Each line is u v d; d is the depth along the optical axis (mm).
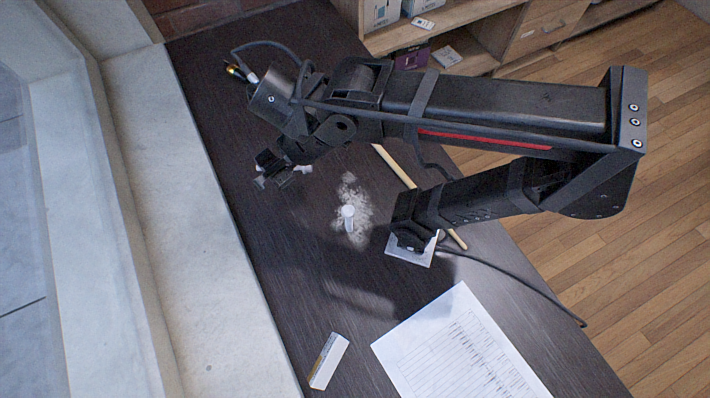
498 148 300
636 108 245
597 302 1178
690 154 1453
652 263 1241
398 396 527
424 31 1158
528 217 1319
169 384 477
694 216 1325
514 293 597
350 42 876
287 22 909
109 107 745
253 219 656
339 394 527
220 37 882
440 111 284
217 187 658
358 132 335
